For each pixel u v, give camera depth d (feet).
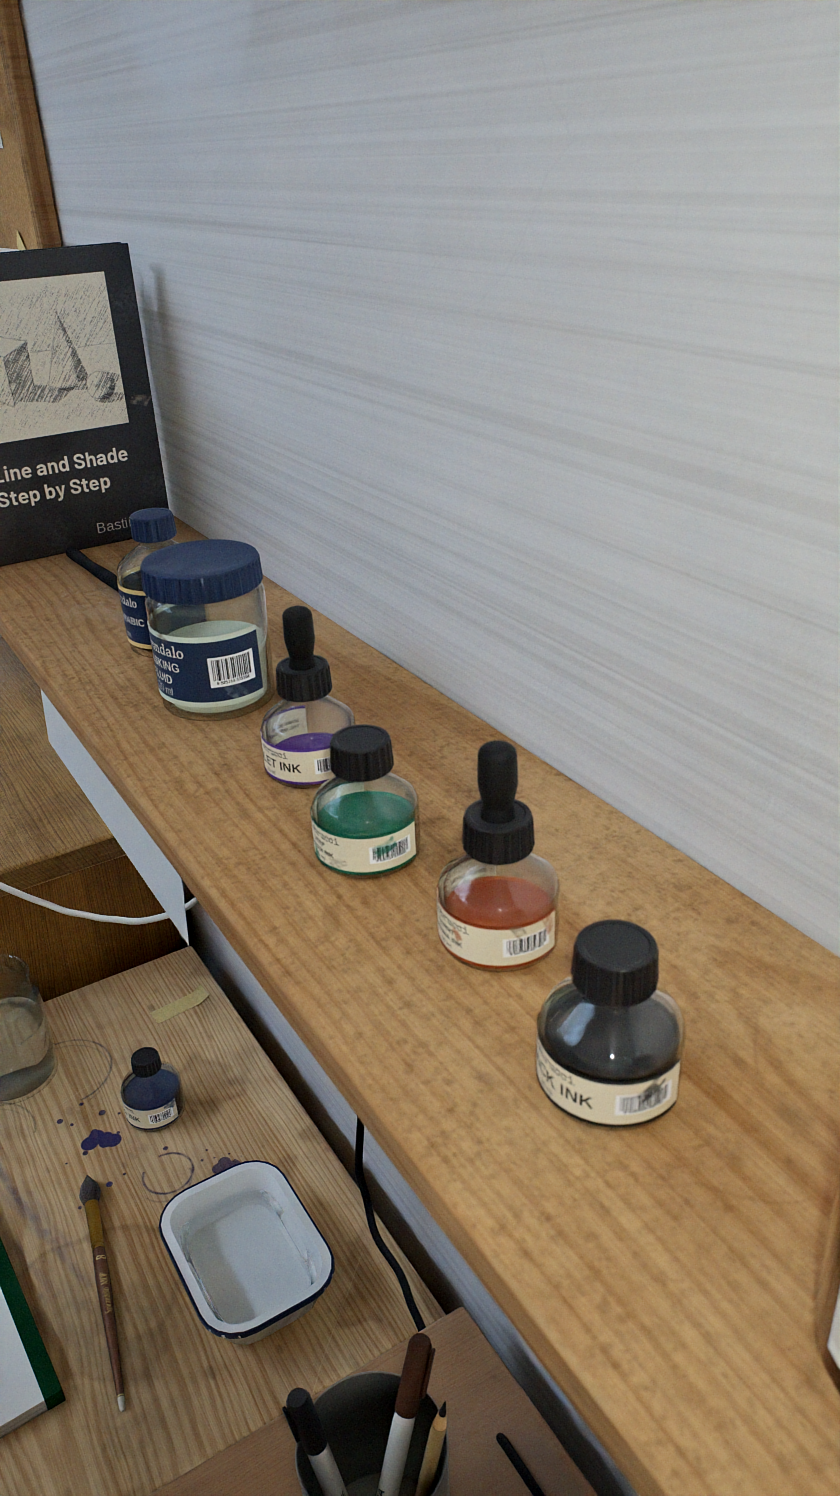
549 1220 0.966
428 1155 1.033
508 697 1.724
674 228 1.168
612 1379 0.841
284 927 1.343
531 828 1.218
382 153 1.595
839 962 1.243
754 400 1.142
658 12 1.106
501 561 1.632
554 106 1.269
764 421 1.138
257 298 2.092
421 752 1.709
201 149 2.117
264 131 1.881
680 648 1.348
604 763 1.553
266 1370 2.481
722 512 1.225
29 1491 2.278
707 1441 0.798
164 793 1.635
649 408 1.276
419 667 1.953
